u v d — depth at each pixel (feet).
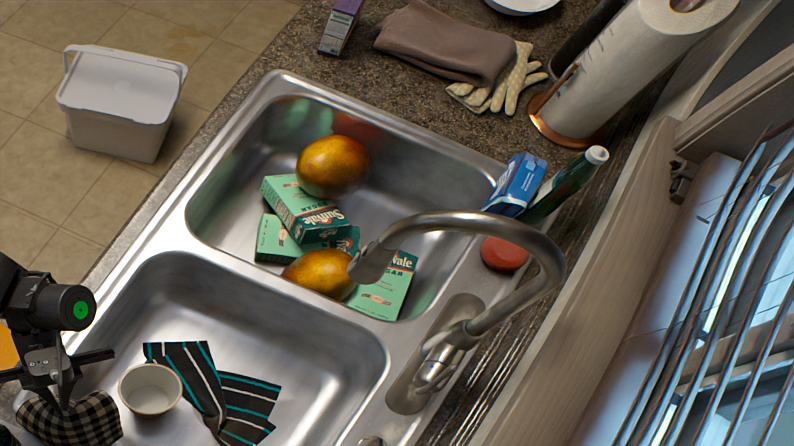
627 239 2.994
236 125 4.015
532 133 4.051
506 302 2.967
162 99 6.531
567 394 2.855
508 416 2.836
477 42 3.965
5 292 2.731
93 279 3.842
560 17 4.238
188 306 4.403
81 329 2.770
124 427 4.270
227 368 4.354
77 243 7.096
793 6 3.156
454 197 4.294
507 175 3.789
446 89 4.067
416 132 4.021
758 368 1.911
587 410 2.721
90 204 7.178
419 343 3.771
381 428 3.688
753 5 3.538
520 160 3.741
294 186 4.364
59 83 7.447
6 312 2.765
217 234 4.511
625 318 2.922
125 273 3.840
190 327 4.397
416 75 4.116
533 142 4.038
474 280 3.850
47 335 2.911
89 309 2.780
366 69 4.117
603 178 3.796
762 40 3.124
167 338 4.383
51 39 7.560
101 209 7.169
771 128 2.777
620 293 2.943
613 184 3.691
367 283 3.103
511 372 3.476
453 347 3.446
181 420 4.289
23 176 7.231
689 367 2.653
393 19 4.095
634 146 3.728
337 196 4.186
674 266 2.802
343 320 3.802
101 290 3.811
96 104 6.515
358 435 3.679
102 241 7.103
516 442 2.815
